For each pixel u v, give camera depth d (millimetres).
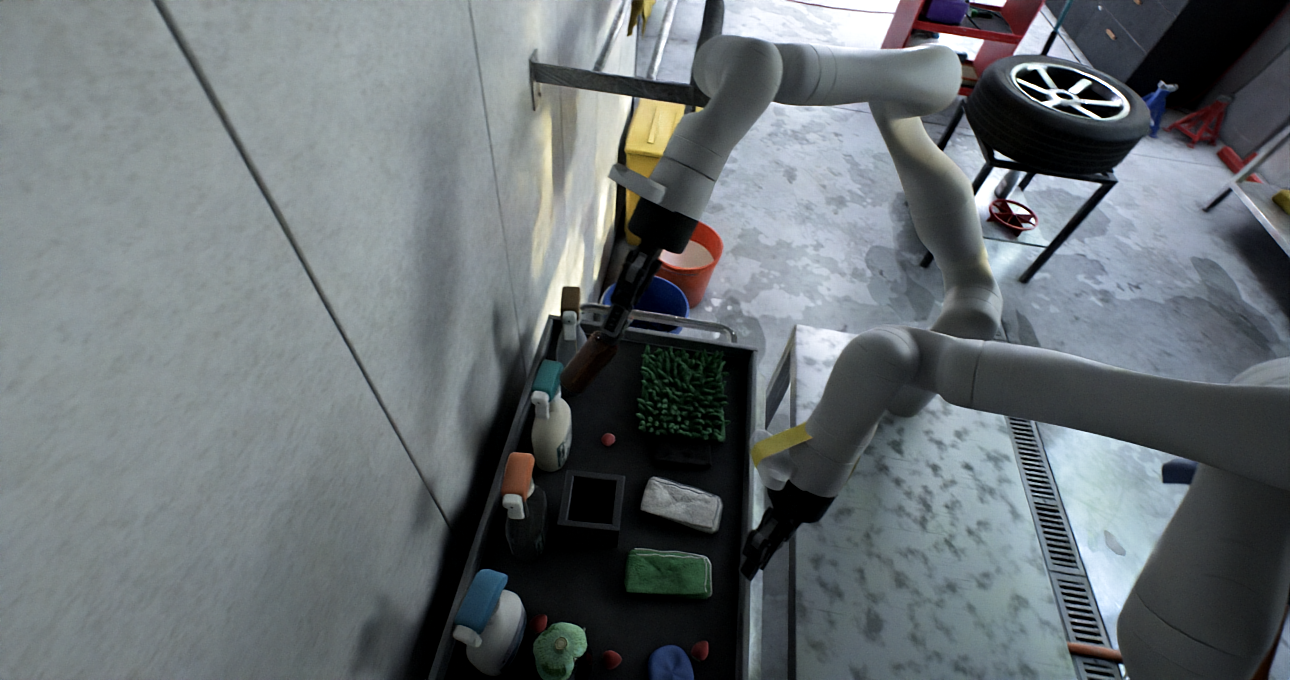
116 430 300
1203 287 2787
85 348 277
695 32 4042
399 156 546
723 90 594
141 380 309
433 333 700
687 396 1082
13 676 267
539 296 1254
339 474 531
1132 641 517
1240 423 417
